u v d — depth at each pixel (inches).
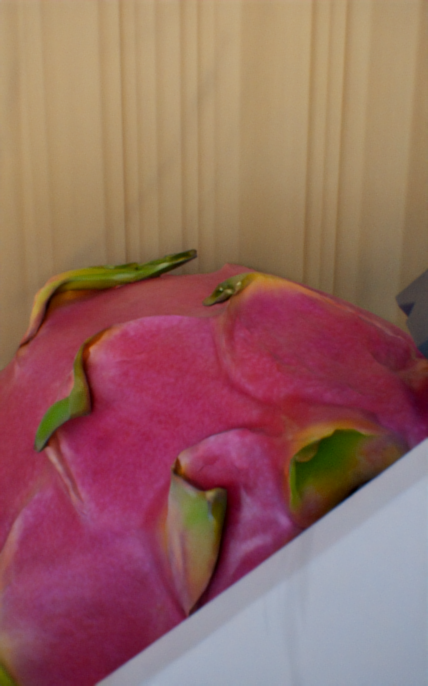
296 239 7.15
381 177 7.06
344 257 7.25
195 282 5.19
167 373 4.42
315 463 3.69
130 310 5.10
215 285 5.07
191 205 6.97
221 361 4.34
